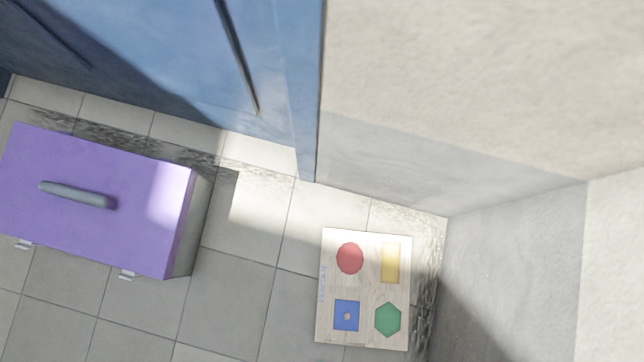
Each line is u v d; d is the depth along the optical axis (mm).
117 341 813
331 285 827
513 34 229
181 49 503
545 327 446
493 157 431
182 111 831
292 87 385
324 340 808
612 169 374
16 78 912
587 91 263
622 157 343
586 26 206
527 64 253
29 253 842
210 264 843
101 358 807
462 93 313
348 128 470
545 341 441
